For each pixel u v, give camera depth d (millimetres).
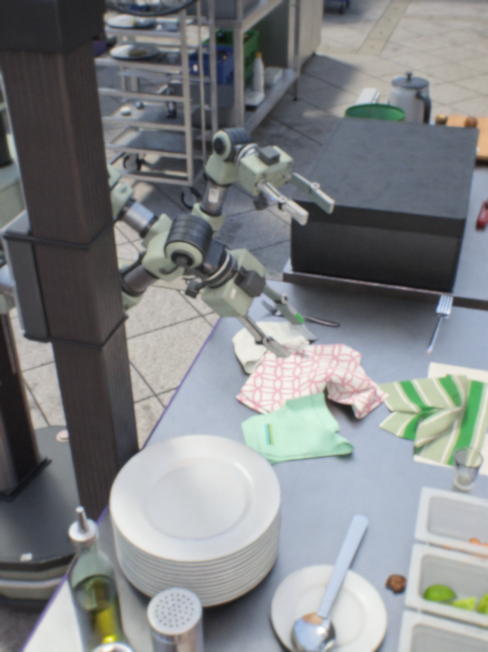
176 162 4817
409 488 1296
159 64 3859
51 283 1132
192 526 1106
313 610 1096
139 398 2893
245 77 5425
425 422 1408
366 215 1770
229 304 1224
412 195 1818
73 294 1130
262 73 5129
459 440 1390
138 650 1056
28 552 1976
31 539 2010
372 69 6428
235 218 4151
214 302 1238
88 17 961
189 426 1433
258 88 5157
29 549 1984
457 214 1730
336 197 1815
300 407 1456
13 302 1632
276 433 1396
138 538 1071
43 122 990
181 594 1012
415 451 1359
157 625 975
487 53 6760
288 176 1605
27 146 1016
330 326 1702
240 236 3976
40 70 951
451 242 1744
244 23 4205
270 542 1113
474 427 1419
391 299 1792
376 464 1344
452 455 1358
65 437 2319
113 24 3912
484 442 1387
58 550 1979
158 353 3129
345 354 1559
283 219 4137
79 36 946
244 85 5384
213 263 1201
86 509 1397
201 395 1508
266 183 1587
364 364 1585
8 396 2015
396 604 1110
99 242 1108
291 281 1915
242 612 1102
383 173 1929
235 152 1618
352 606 1101
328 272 1882
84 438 1294
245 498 1149
